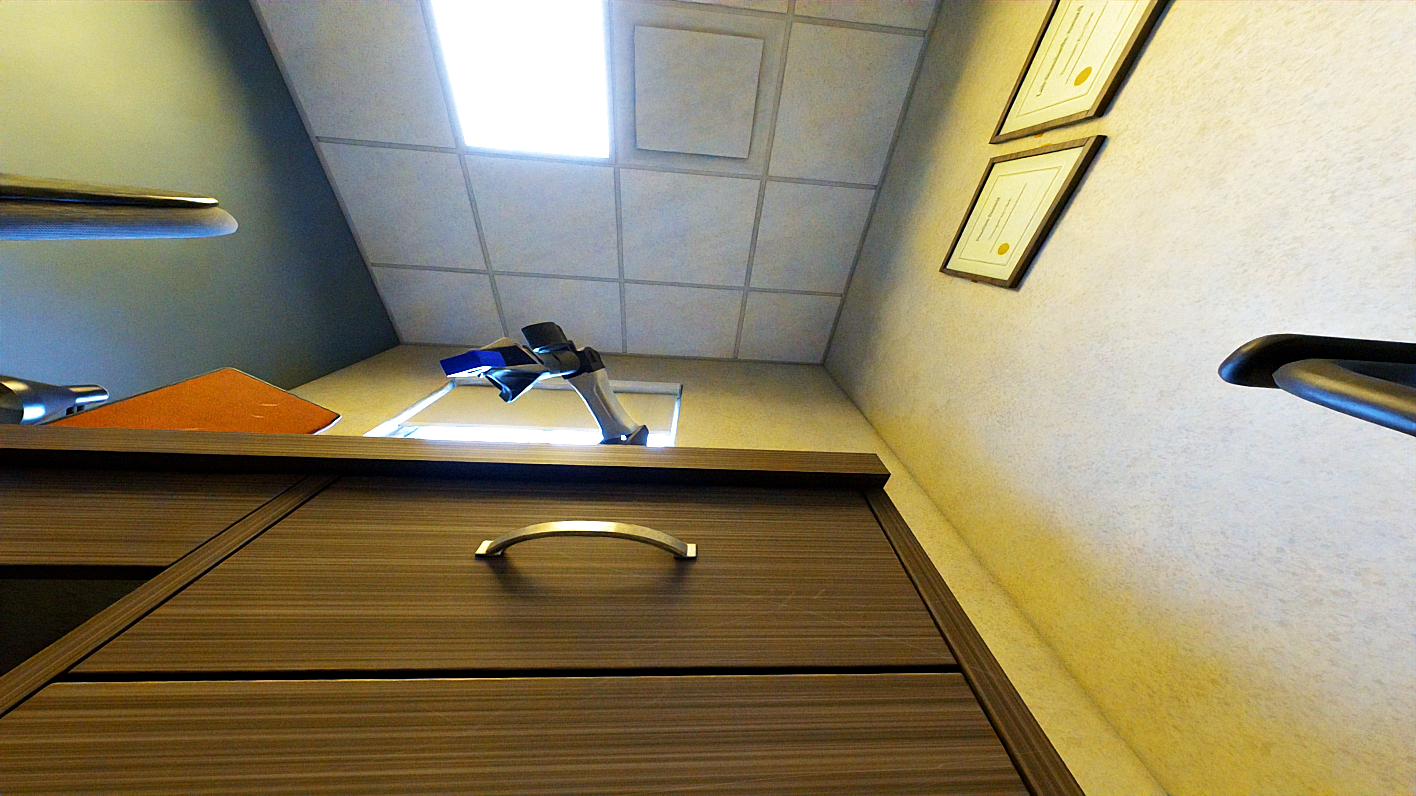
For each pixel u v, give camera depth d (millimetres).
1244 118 538
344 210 1631
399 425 1352
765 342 2092
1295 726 451
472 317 1948
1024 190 886
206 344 1217
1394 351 197
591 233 1723
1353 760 411
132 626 172
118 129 1000
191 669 158
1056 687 684
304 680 158
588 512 256
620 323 1995
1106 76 722
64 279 935
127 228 327
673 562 224
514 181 1590
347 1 1263
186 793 126
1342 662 423
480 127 1479
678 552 224
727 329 2036
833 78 1423
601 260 1797
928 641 192
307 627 177
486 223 1684
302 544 217
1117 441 662
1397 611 393
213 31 1171
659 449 303
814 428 1501
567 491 274
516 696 158
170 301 1126
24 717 141
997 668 182
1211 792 515
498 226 1693
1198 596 543
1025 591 812
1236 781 493
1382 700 397
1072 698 669
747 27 1340
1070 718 640
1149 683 590
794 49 1371
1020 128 913
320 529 228
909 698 167
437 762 137
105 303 1003
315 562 208
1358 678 412
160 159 1081
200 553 208
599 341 2054
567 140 1514
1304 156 480
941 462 1113
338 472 274
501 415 1469
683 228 1723
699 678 169
